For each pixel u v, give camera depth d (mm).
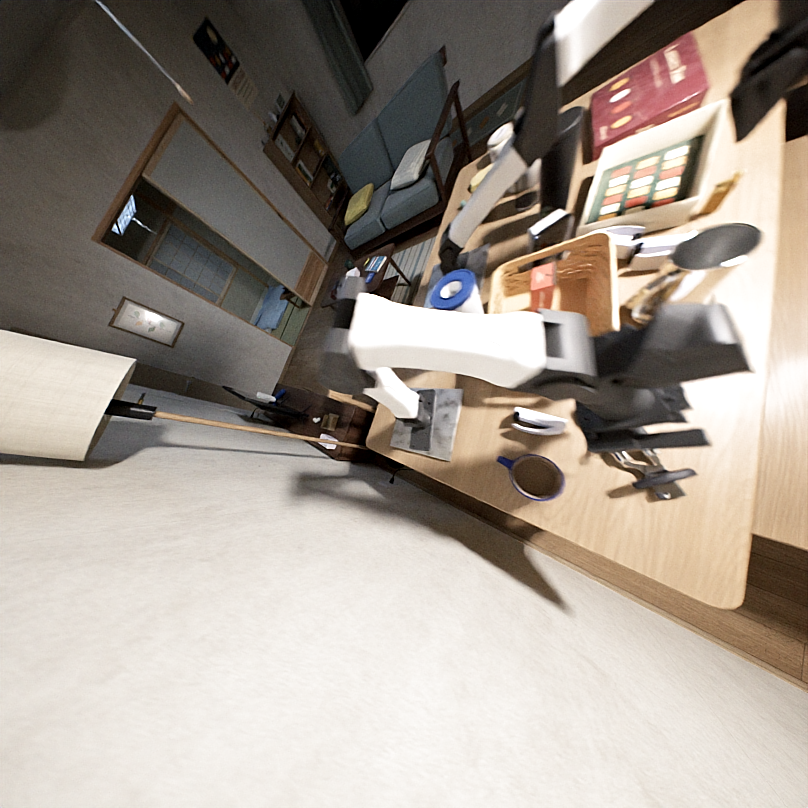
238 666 211
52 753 135
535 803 183
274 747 169
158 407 1102
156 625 221
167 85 1805
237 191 2341
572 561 805
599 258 402
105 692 167
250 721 178
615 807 195
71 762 135
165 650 204
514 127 366
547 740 232
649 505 314
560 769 211
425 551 553
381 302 180
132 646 199
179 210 3564
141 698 171
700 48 448
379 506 757
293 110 2490
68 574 239
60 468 406
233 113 2170
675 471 284
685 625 603
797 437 395
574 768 215
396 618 326
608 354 180
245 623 251
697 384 319
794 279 448
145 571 271
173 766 146
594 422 266
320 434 1383
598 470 359
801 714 393
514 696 268
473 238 701
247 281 4540
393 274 2166
